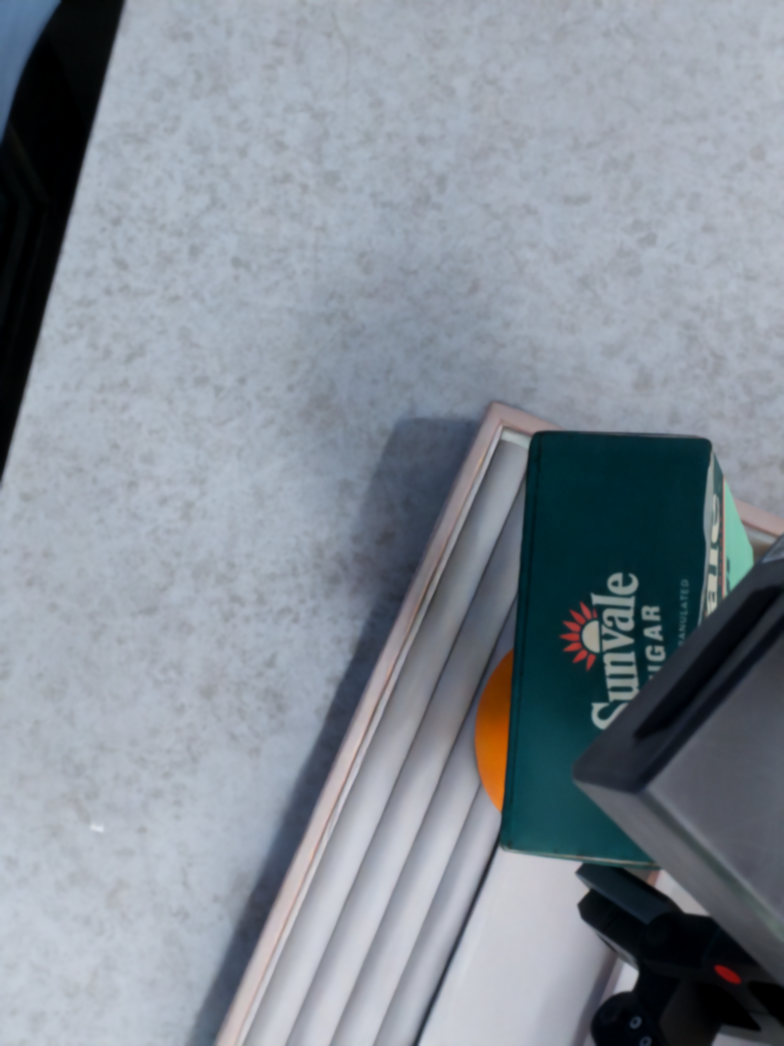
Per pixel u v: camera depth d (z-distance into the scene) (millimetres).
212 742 593
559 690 351
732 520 419
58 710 594
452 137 634
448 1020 570
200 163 630
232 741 594
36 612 600
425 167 632
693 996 329
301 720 595
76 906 583
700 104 639
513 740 352
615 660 349
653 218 630
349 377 617
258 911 584
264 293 622
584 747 348
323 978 558
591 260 627
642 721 227
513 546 584
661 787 208
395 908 563
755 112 638
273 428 613
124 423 612
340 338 620
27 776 590
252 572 604
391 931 561
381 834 567
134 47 637
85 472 609
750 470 615
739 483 614
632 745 222
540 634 353
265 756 593
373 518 608
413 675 576
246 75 636
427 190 630
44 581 602
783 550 237
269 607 602
